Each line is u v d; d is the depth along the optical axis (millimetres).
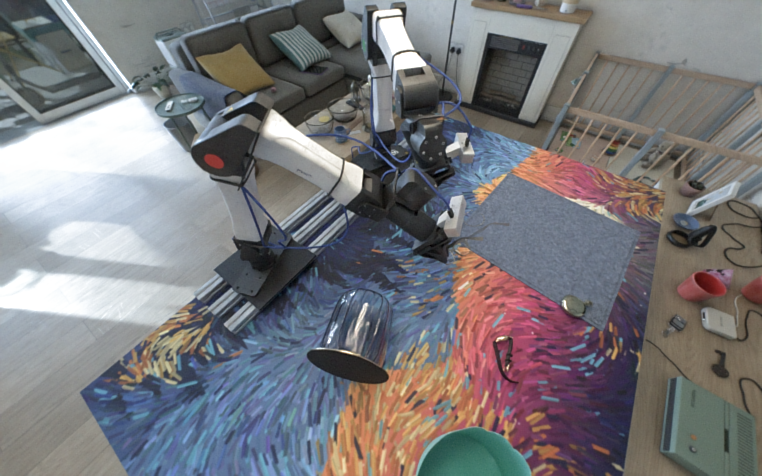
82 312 1606
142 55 3144
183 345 630
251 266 694
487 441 479
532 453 505
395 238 810
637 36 2061
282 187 2240
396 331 644
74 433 1253
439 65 3077
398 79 501
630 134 2481
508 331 641
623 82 2281
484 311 671
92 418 1287
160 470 497
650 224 832
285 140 396
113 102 3141
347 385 577
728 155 1433
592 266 741
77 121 2898
